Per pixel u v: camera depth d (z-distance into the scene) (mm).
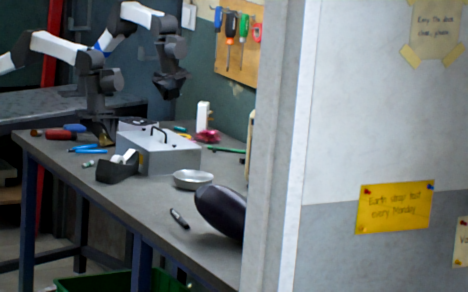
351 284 2001
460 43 1967
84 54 3491
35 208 3719
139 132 3440
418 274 2063
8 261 4341
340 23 1850
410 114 1961
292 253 1928
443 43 1951
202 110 3760
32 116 3843
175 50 3675
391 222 2004
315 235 1939
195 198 2795
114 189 3127
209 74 3882
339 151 1915
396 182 1985
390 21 1892
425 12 1918
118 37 3971
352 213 1962
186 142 3356
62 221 5213
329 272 1973
